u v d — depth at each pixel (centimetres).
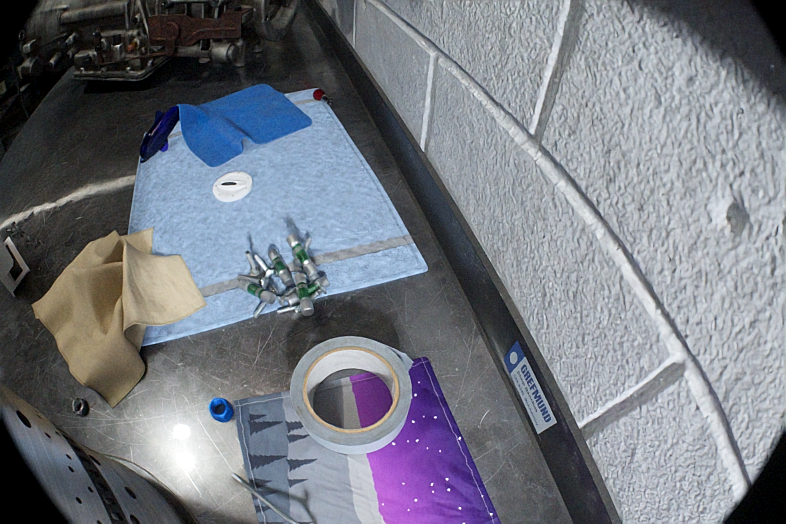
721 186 14.3
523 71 28.7
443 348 42.4
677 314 18.6
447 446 34.9
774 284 11.4
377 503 30.6
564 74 24.2
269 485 30.7
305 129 67.9
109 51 74.2
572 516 28.5
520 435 35.7
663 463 19.1
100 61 74.0
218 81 82.6
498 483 32.3
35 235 47.8
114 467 21.8
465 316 45.3
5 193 54.8
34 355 34.0
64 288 39.5
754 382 12.5
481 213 41.8
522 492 31.5
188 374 37.5
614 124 21.1
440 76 43.6
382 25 58.2
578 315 28.6
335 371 39.6
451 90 41.8
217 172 59.2
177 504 27.4
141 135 67.4
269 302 42.3
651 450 20.6
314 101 74.9
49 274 43.1
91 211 52.5
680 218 17.6
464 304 46.4
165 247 48.4
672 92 15.9
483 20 31.7
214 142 64.4
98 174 59.0
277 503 29.6
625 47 18.1
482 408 37.8
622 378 23.9
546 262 31.8
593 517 25.1
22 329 35.9
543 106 28.1
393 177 60.8
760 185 11.8
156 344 39.2
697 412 16.7
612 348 24.9
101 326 38.2
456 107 41.6
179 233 50.2
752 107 11.1
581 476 27.3
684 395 17.9
